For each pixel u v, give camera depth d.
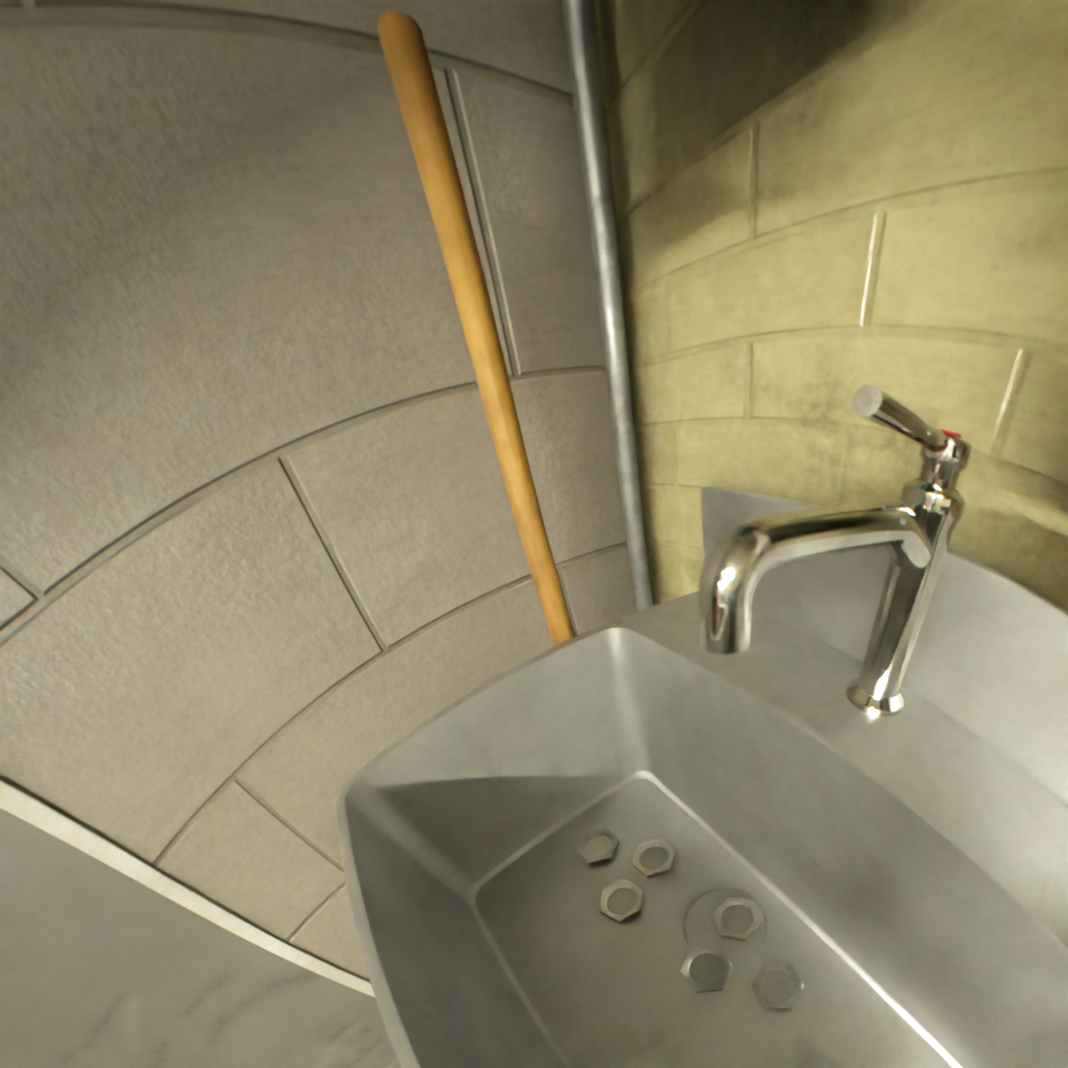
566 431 0.224
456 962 0.285
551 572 0.266
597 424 0.234
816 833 0.322
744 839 0.423
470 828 0.379
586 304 0.116
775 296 0.093
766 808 0.356
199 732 0.162
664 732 0.412
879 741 0.257
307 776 0.292
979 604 0.199
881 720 0.269
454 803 0.346
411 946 0.228
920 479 0.132
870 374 0.120
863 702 0.268
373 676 0.290
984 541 0.171
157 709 0.118
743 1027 0.367
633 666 0.371
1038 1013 0.230
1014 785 0.245
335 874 0.391
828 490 0.216
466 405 0.149
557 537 0.323
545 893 0.429
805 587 0.293
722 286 0.096
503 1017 0.300
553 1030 0.361
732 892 0.431
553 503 0.286
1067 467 0.099
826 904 0.375
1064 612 0.159
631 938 0.406
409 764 0.284
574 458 0.255
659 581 0.439
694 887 0.434
